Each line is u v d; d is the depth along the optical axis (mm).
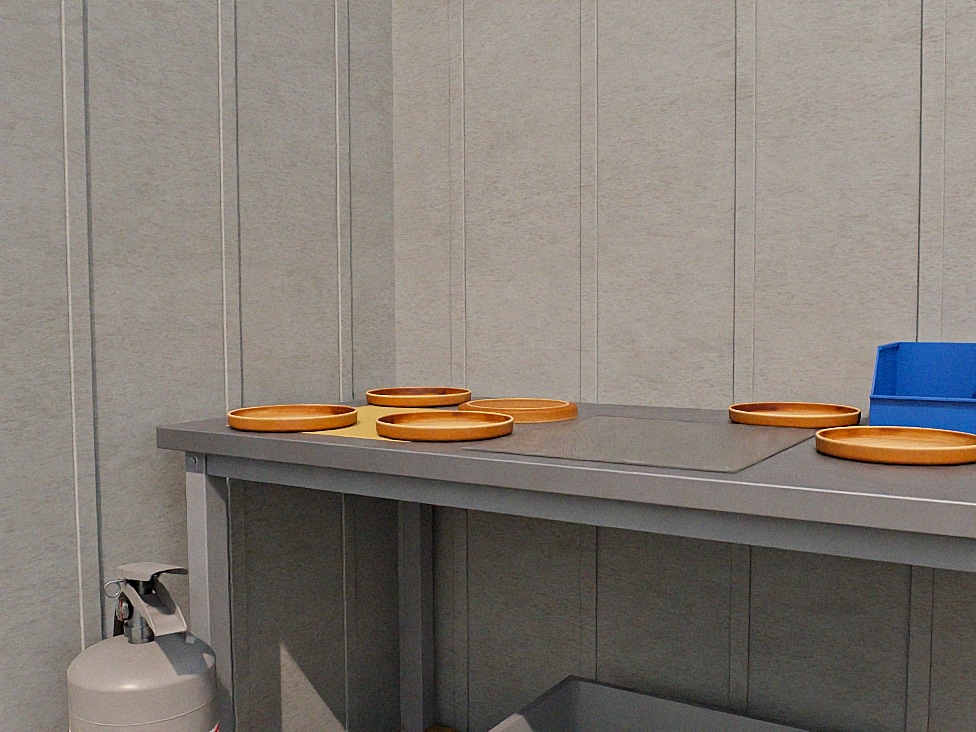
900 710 1566
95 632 1464
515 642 1963
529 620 1942
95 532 1460
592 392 1828
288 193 1796
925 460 1079
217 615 1517
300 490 1848
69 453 1426
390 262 2060
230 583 1700
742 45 1636
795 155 1606
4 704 1347
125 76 1487
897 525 920
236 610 1708
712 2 1666
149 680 1242
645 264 1763
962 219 1476
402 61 2030
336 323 1921
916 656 1542
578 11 1804
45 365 1389
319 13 1850
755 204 1648
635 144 1759
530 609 1939
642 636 1810
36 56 1359
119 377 1497
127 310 1505
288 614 1830
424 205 2021
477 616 2010
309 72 1832
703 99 1686
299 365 1836
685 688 1769
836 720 1623
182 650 1309
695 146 1699
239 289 1702
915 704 1546
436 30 1979
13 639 1357
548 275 1872
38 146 1368
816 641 1635
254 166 1722
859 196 1556
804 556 1638
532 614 1937
